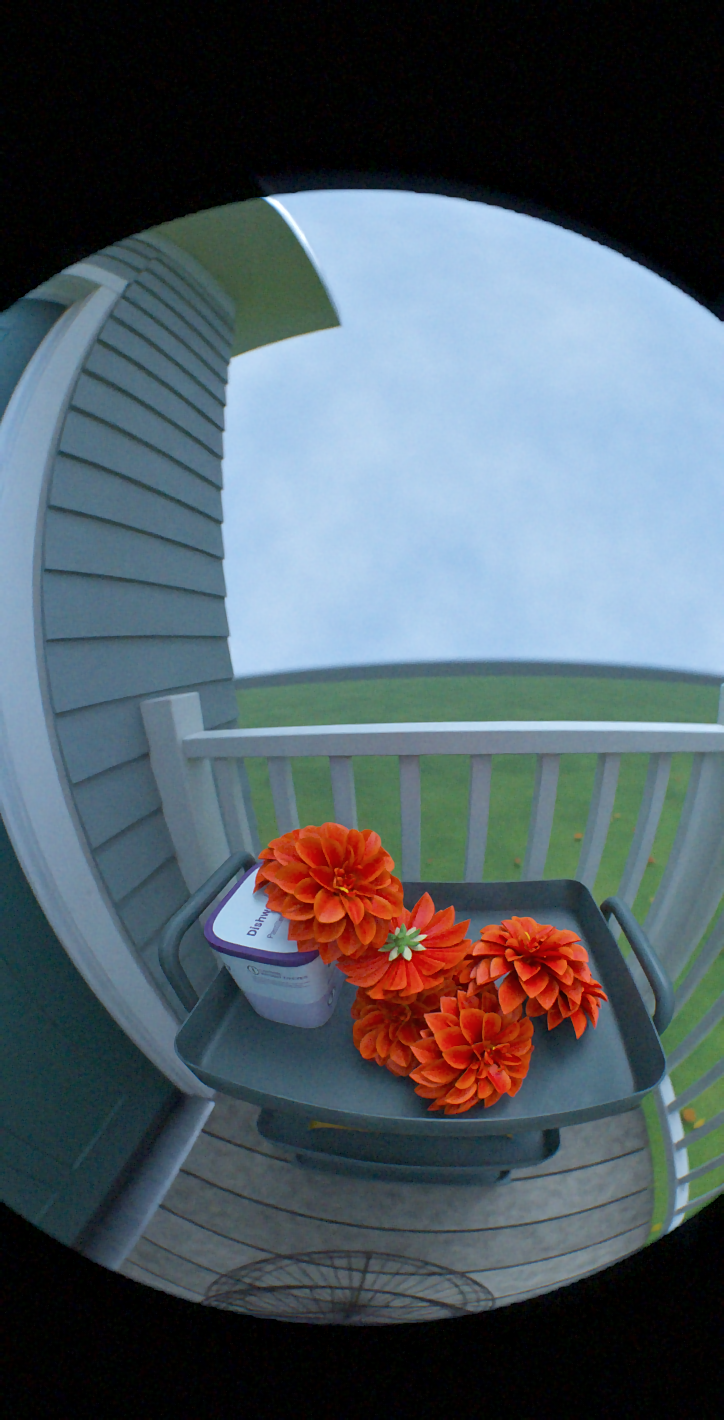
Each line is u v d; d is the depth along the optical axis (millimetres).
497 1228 201
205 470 671
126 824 544
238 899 318
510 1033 206
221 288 353
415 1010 259
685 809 476
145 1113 448
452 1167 226
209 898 320
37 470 254
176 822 652
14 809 349
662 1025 167
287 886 247
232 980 332
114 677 518
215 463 709
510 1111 177
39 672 374
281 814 623
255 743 574
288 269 325
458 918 449
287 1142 305
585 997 223
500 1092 171
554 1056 220
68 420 260
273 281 385
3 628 290
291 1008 278
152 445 472
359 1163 256
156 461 506
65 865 402
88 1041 404
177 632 678
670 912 554
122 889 516
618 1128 349
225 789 634
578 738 461
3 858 347
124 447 408
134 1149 350
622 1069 176
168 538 603
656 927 530
